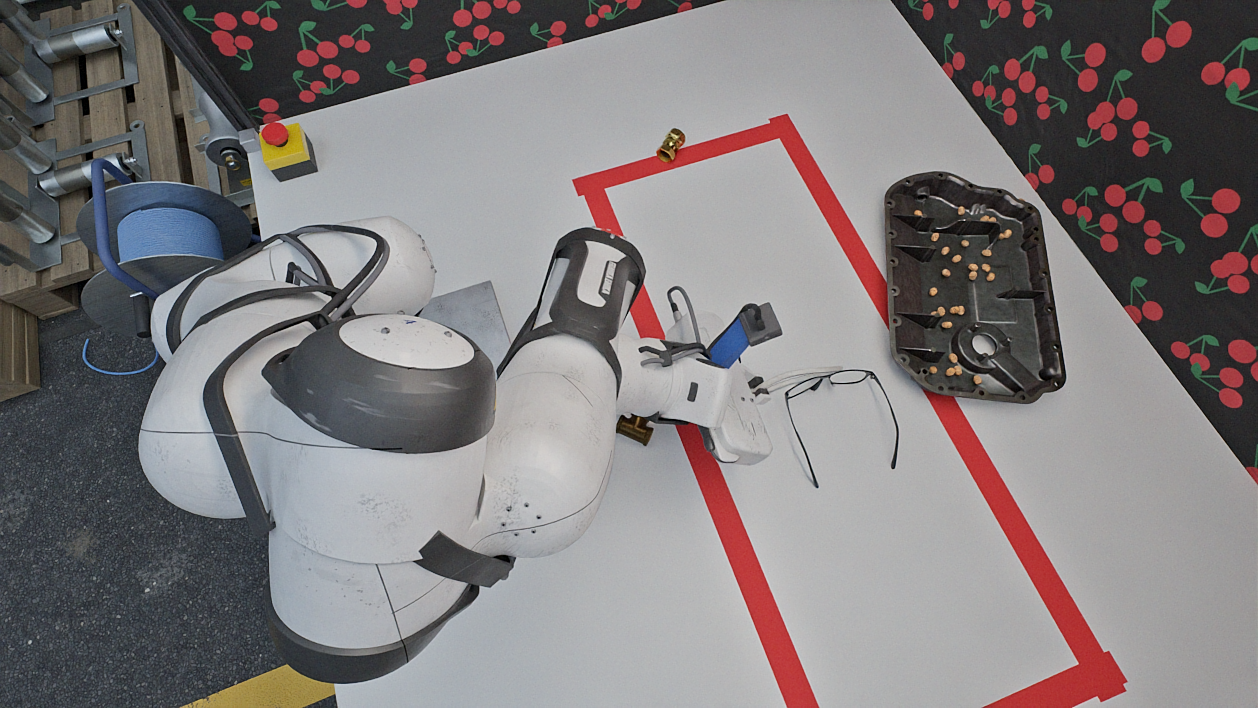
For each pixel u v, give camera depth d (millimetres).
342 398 289
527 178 1090
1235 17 729
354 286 452
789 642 803
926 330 967
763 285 1004
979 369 927
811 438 907
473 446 331
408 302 598
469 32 1123
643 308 990
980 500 870
